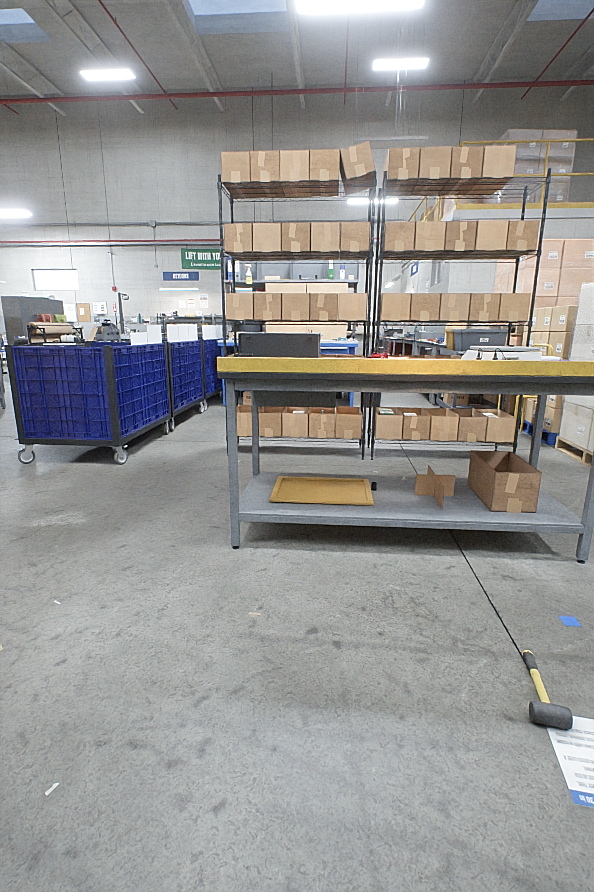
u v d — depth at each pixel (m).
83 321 15.473
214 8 10.735
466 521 2.198
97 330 7.464
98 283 15.141
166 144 13.965
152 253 14.777
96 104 13.844
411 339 9.230
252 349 2.256
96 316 15.411
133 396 3.917
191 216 14.412
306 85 13.300
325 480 2.738
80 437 3.656
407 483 2.729
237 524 2.291
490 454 2.664
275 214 14.210
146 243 14.563
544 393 2.023
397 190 3.683
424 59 10.366
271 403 2.371
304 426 3.933
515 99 12.987
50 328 6.750
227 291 6.790
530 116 13.059
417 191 3.707
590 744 1.240
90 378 3.543
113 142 14.065
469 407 5.589
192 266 14.767
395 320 3.654
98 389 3.560
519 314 3.580
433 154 3.352
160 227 14.564
